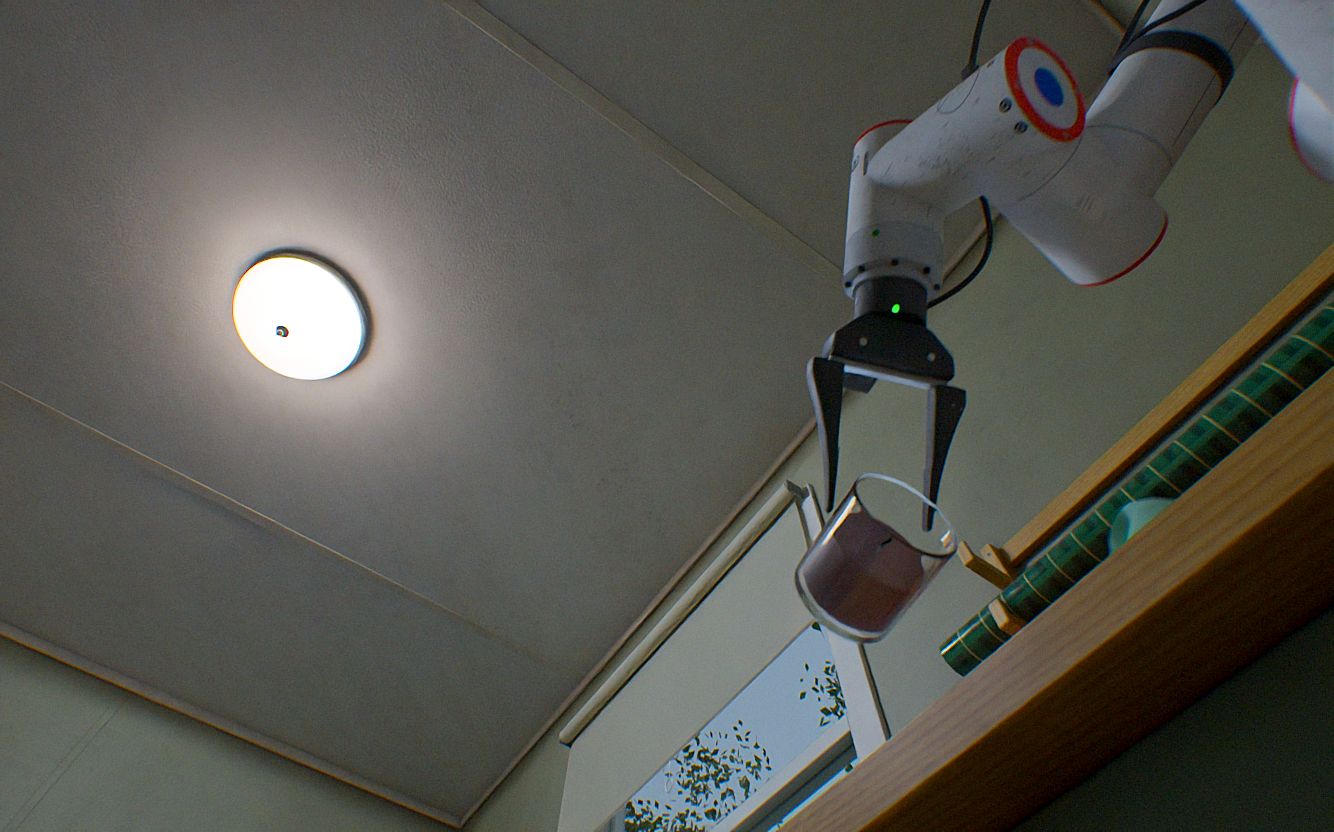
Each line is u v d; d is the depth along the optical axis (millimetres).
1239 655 207
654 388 1782
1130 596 207
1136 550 214
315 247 1628
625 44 1434
